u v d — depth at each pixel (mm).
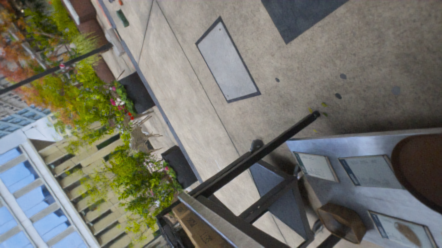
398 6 924
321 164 1313
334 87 1352
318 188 1469
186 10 2240
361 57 1141
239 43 1847
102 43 6169
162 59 3532
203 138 3907
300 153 1421
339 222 1466
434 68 933
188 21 2316
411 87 1033
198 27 2222
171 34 2802
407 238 1086
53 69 4970
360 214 1277
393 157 920
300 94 1598
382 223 1167
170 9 2494
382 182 1039
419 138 820
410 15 909
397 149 895
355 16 1069
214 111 2947
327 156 1252
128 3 3474
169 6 2477
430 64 937
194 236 859
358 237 1264
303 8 1249
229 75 2209
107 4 4469
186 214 1140
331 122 1504
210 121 3240
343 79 1280
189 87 3221
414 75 1001
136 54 4639
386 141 932
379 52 1065
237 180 3601
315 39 1292
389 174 989
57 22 6252
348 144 1095
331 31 1195
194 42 2439
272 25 1486
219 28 1954
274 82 1750
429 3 848
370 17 1022
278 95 1789
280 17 1399
